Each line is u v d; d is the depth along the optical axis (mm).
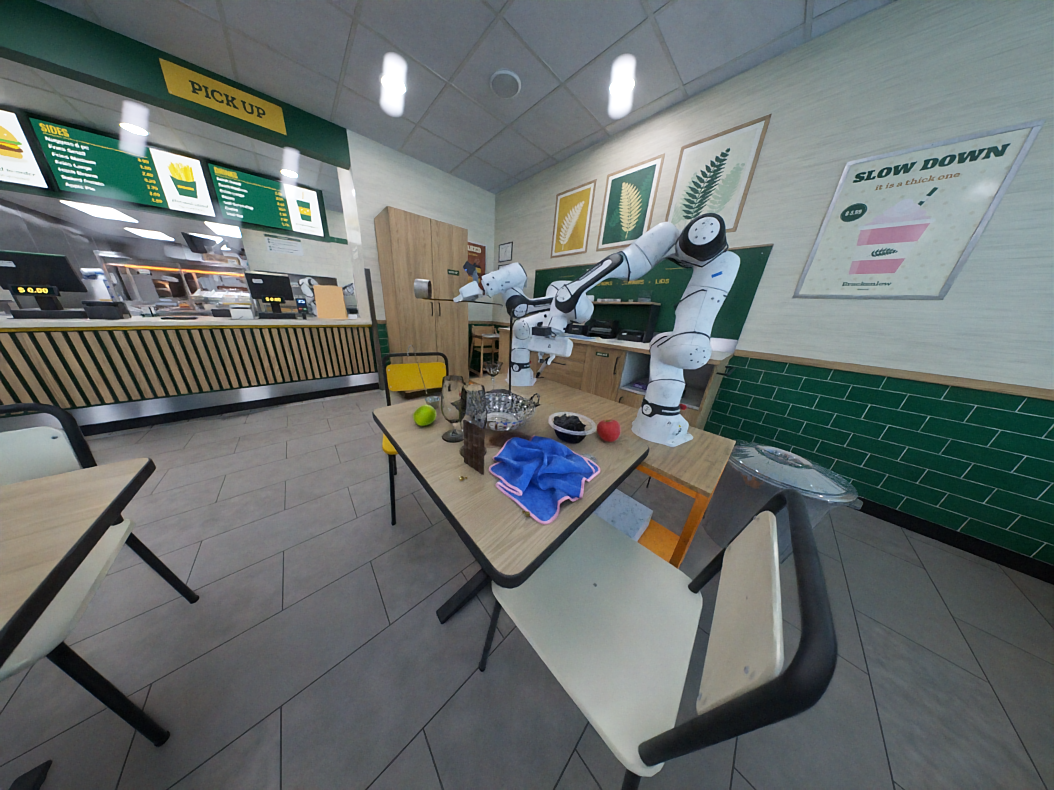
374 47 1490
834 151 1314
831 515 1441
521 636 836
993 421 1115
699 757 610
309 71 1667
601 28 1325
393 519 1227
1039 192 951
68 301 2526
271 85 1787
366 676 724
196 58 1586
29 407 562
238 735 606
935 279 1165
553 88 1717
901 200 1192
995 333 1078
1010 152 976
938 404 1219
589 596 575
